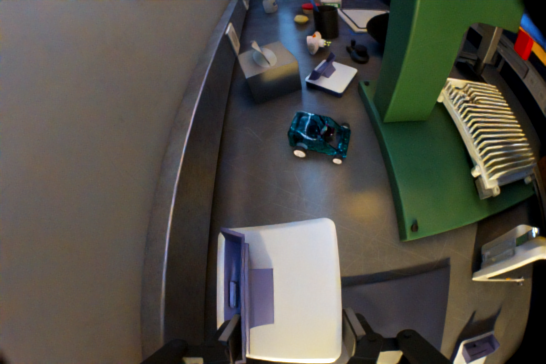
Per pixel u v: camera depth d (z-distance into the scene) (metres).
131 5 0.168
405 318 0.163
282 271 0.124
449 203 0.197
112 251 0.155
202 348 0.070
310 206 0.300
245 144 0.391
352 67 0.413
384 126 0.289
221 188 0.361
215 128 0.349
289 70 0.369
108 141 0.167
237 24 0.551
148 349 0.138
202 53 0.382
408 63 0.176
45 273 0.076
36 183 0.085
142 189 0.214
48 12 0.060
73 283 0.100
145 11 0.198
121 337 0.124
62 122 0.111
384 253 0.232
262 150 0.373
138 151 0.212
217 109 0.363
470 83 0.208
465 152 0.213
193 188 0.262
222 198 0.351
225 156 0.392
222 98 0.391
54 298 0.075
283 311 0.110
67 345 0.062
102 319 0.113
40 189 0.088
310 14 0.622
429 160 0.237
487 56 0.109
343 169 0.310
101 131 0.158
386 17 0.299
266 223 0.308
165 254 0.190
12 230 0.056
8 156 0.058
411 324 0.153
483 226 0.170
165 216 0.211
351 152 0.319
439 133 0.247
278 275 0.123
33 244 0.073
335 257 0.114
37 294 0.060
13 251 0.052
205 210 0.287
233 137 0.408
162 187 0.232
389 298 0.190
